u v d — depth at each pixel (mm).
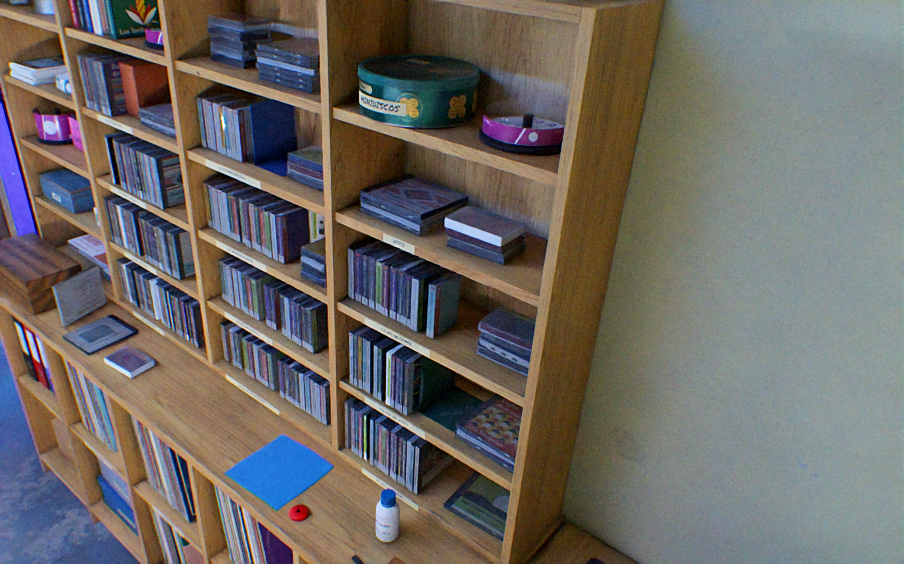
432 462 1368
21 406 2779
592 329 1125
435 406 1320
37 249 2001
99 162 1765
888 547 967
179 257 1670
